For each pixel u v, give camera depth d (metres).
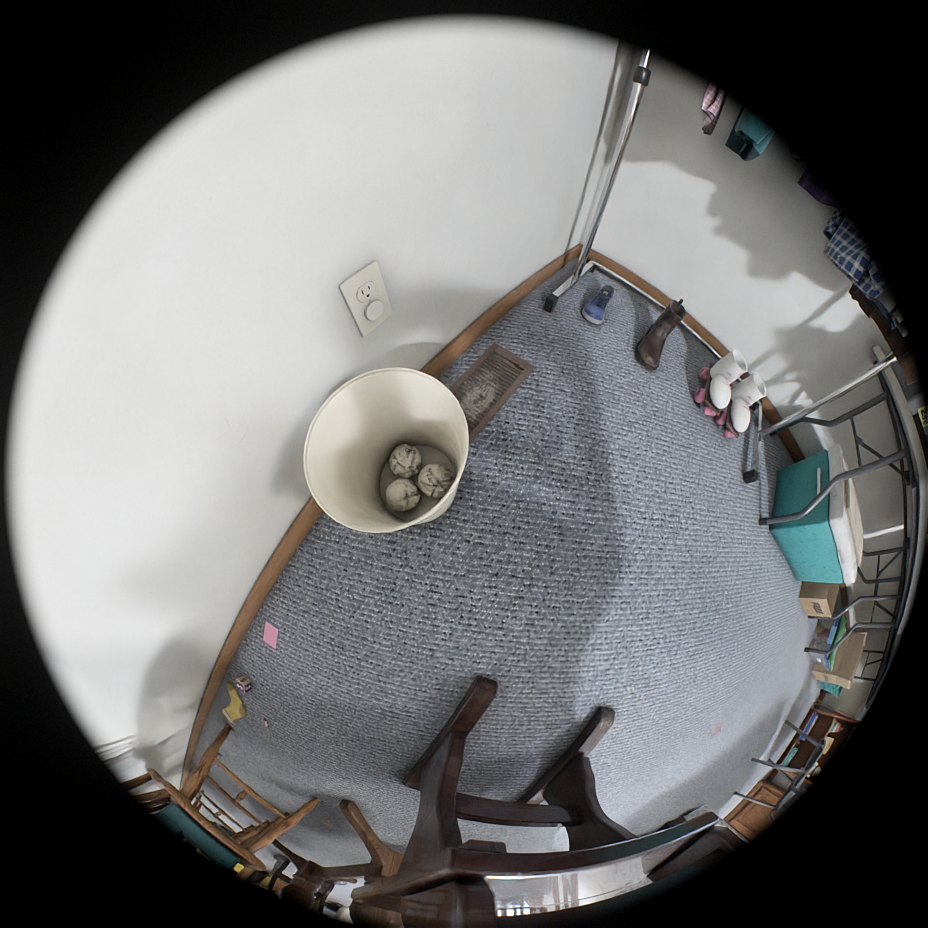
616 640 0.510
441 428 0.488
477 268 0.468
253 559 0.435
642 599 0.532
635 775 0.360
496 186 0.288
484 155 0.208
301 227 0.157
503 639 0.521
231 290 0.148
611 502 0.592
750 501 0.583
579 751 0.392
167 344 0.116
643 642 0.503
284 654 0.496
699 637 0.490
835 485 0.254
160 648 0.198
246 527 0.375
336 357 0.355
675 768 0.335
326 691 0.476
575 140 0.234
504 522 0.584
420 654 0.513
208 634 0.354
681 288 0.627
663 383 0.678
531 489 0.601
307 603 0.535
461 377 0.665
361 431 0.463
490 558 0.566
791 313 0.289
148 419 0.131
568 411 0.647
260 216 0.111
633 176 0.355
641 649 0.498
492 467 0.613
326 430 0.374
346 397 0.374
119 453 0.104
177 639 0.250
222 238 0.097
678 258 0.532
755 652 0.437
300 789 0.336
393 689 0.487
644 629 0.512
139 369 0.097
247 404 0.260
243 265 0.139
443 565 0.563
